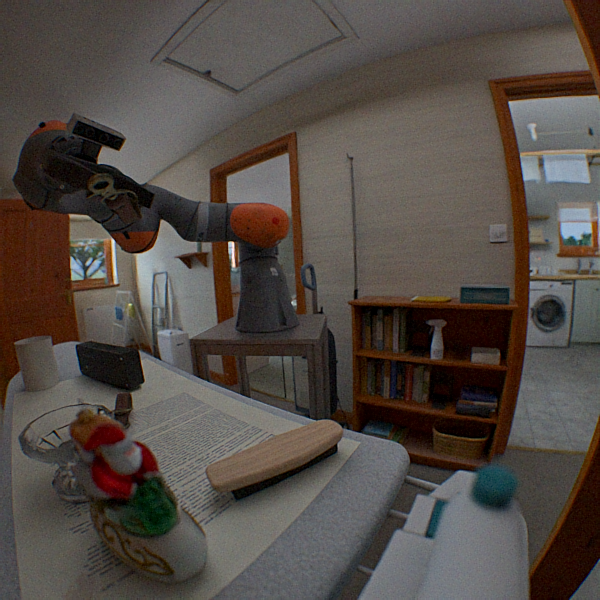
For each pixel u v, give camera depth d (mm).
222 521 175
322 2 853
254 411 371
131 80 1219
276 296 910
